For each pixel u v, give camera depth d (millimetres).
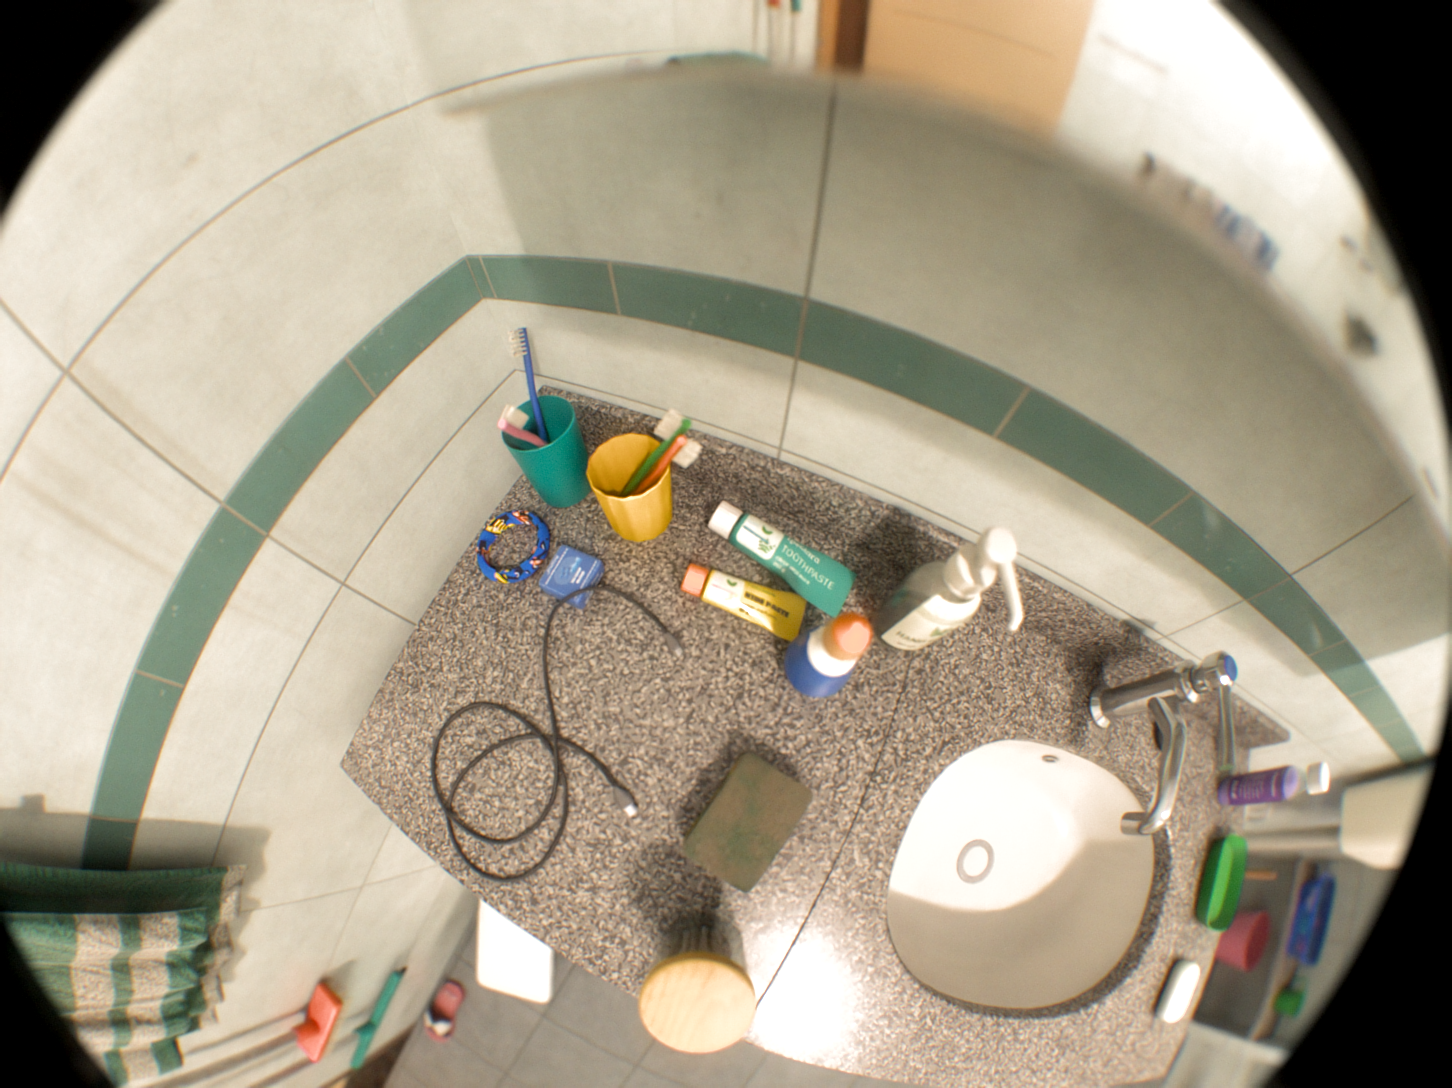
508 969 731
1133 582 247
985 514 298
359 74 120
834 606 382
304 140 125
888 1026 214
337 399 260
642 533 407
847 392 277
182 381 138
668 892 286
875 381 255
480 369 392
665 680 363
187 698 190
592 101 155
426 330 309
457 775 331
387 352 283
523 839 307
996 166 111
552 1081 644
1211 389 113
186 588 180
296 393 225
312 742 332
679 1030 170
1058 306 147
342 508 306
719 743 338
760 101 133
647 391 379
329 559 309
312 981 332
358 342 255
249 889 246
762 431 356
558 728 349
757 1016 232
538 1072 657
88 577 103
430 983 734
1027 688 333
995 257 148
